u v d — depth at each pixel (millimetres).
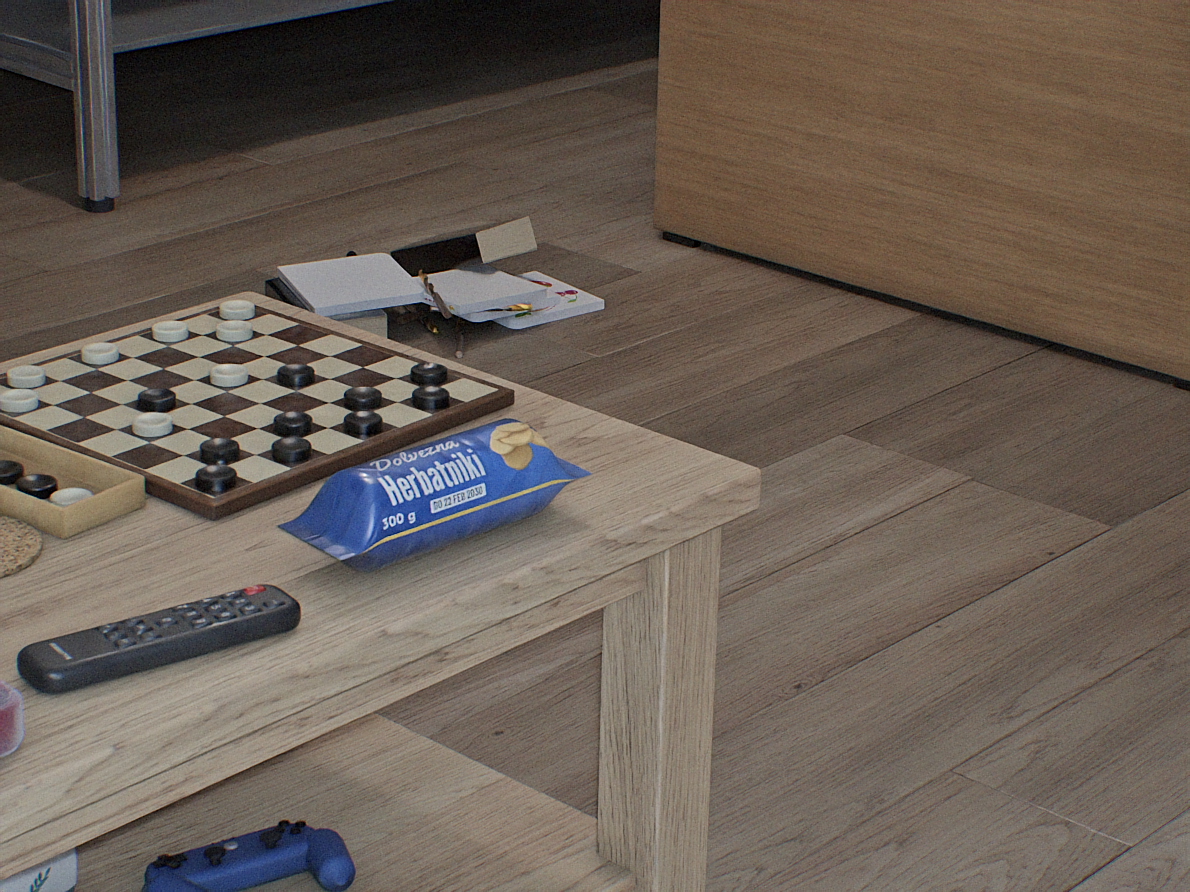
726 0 3658
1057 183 3371
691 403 3244
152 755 1492
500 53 4899
